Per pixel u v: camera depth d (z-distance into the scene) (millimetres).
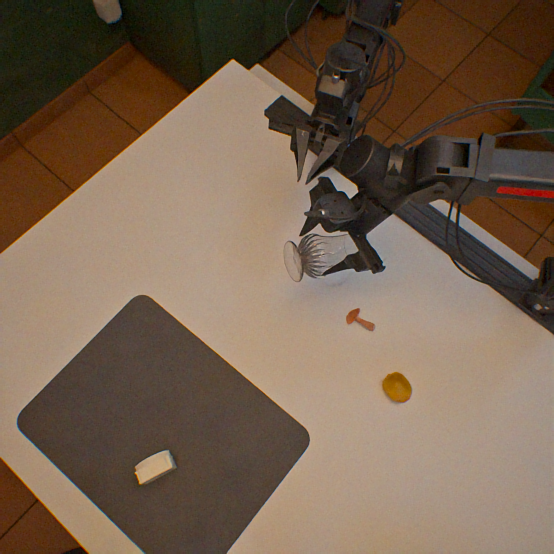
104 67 2056
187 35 1727
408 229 1131
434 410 1000
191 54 1801
